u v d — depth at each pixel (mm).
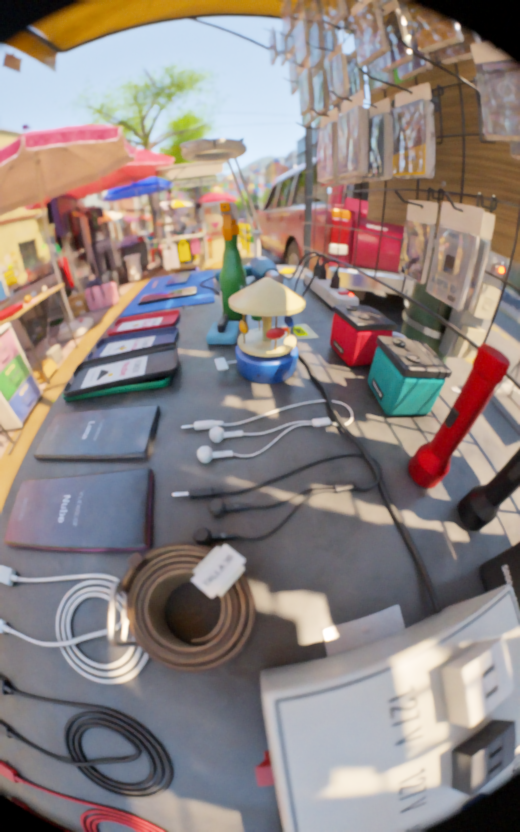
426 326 463
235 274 408
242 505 195
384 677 58
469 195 152
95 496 196
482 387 124
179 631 128
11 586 127
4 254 4595
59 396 322
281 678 80
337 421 257
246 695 95
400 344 246
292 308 250
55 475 220
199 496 202
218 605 143
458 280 196
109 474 213
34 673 78
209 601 145
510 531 143
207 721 80
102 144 1397
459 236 169
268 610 140
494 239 198
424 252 256
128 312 556
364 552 164
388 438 244
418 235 254
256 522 189
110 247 2951
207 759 56
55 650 100
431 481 187
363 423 262
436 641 63
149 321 494
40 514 177
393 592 137
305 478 217
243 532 183
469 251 164
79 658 101
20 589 128
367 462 224
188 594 148
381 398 269
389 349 244
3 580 123
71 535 167
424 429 250
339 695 56
